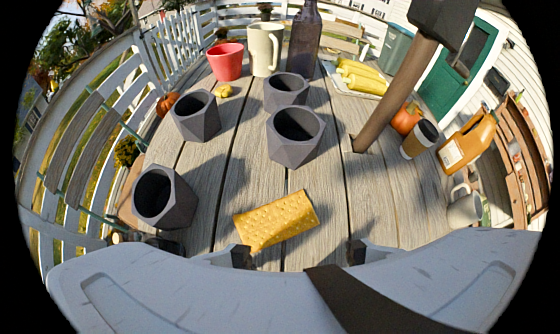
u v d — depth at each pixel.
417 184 0.283
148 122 1.235
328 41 0.795
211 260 0.072
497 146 0.445
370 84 0.397
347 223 0.237
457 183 0.292
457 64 0.104
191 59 1.728
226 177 0.264
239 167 0.276
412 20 0.097
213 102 0.267
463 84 1.010
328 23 0.723
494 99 0.514
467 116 1.056
